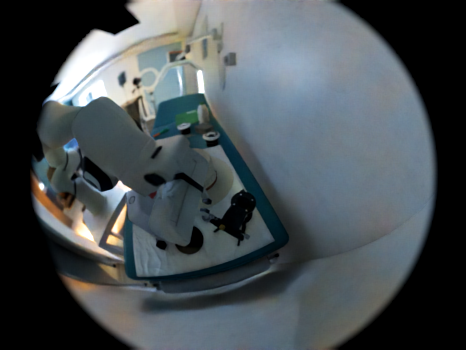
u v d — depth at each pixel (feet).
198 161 0.830
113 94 5.891
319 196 0.873
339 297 0.166
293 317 0.218
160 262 0.851
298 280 0.675
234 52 1.319
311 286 0.447
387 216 0.242
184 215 0.619
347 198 0.586
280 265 1.683
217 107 3.586
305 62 0.512
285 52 0.601
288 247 1.546
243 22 0.675
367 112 0.297
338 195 0.668
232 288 1.279
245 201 1.055
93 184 0.346
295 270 0.994
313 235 0.990
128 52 3.286
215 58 2.233
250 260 0.966
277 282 0.890
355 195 0.515
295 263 1.296
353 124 0.426
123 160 0.339
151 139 0.461
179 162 0.410
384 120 0.204
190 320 0.366
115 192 1.536
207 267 0.883
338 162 0.626
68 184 0.500
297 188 1.162
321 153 0.763
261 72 1.043
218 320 0.375
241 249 1.018
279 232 1.136
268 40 0.646
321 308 0.176
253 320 0.313
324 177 0.786
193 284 1.046
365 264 0.220
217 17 0.998
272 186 1.692
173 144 0.413
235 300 0.748
